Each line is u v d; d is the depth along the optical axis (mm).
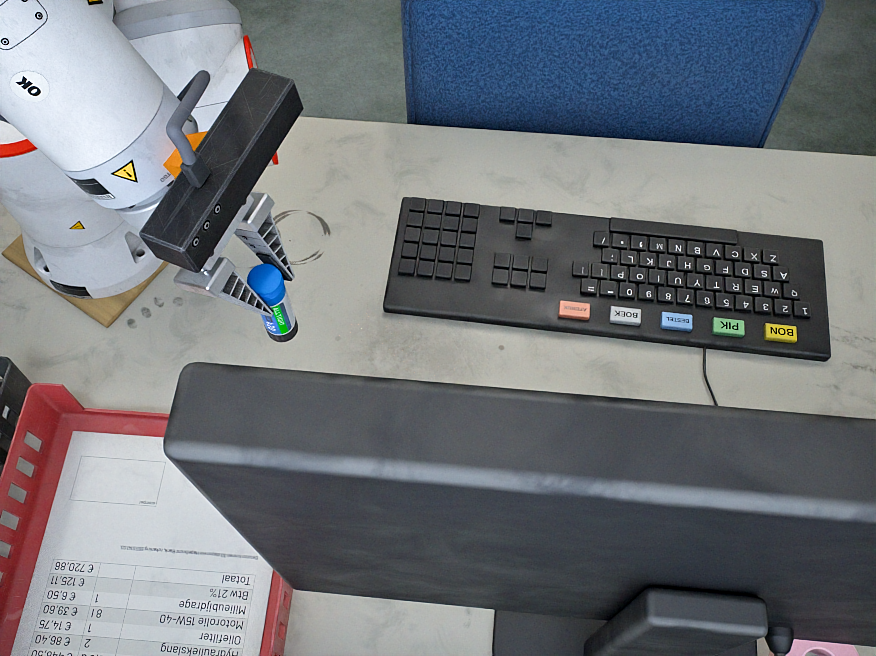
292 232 919
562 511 376
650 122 1001
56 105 450
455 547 462
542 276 869
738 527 372
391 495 380
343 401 368
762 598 505
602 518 380
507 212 904
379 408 366
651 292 860
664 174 947
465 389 370
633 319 847
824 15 2043
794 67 933
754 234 895
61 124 459
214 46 729
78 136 467
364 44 2020
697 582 482
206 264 566
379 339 863
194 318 876
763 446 357
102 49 455
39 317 878
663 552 426
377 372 847
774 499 348
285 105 500
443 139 971
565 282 873
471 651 733
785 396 831
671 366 846
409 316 874
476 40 902
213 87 730
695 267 877
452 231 899
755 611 486
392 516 414
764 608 488
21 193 740
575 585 525
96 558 765
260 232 615
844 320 866
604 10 869
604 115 991
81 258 831
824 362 846
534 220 906
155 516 781
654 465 354
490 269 881
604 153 960
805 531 367
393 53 2006
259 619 741
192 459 362
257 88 499
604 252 881
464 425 362
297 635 740
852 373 841
